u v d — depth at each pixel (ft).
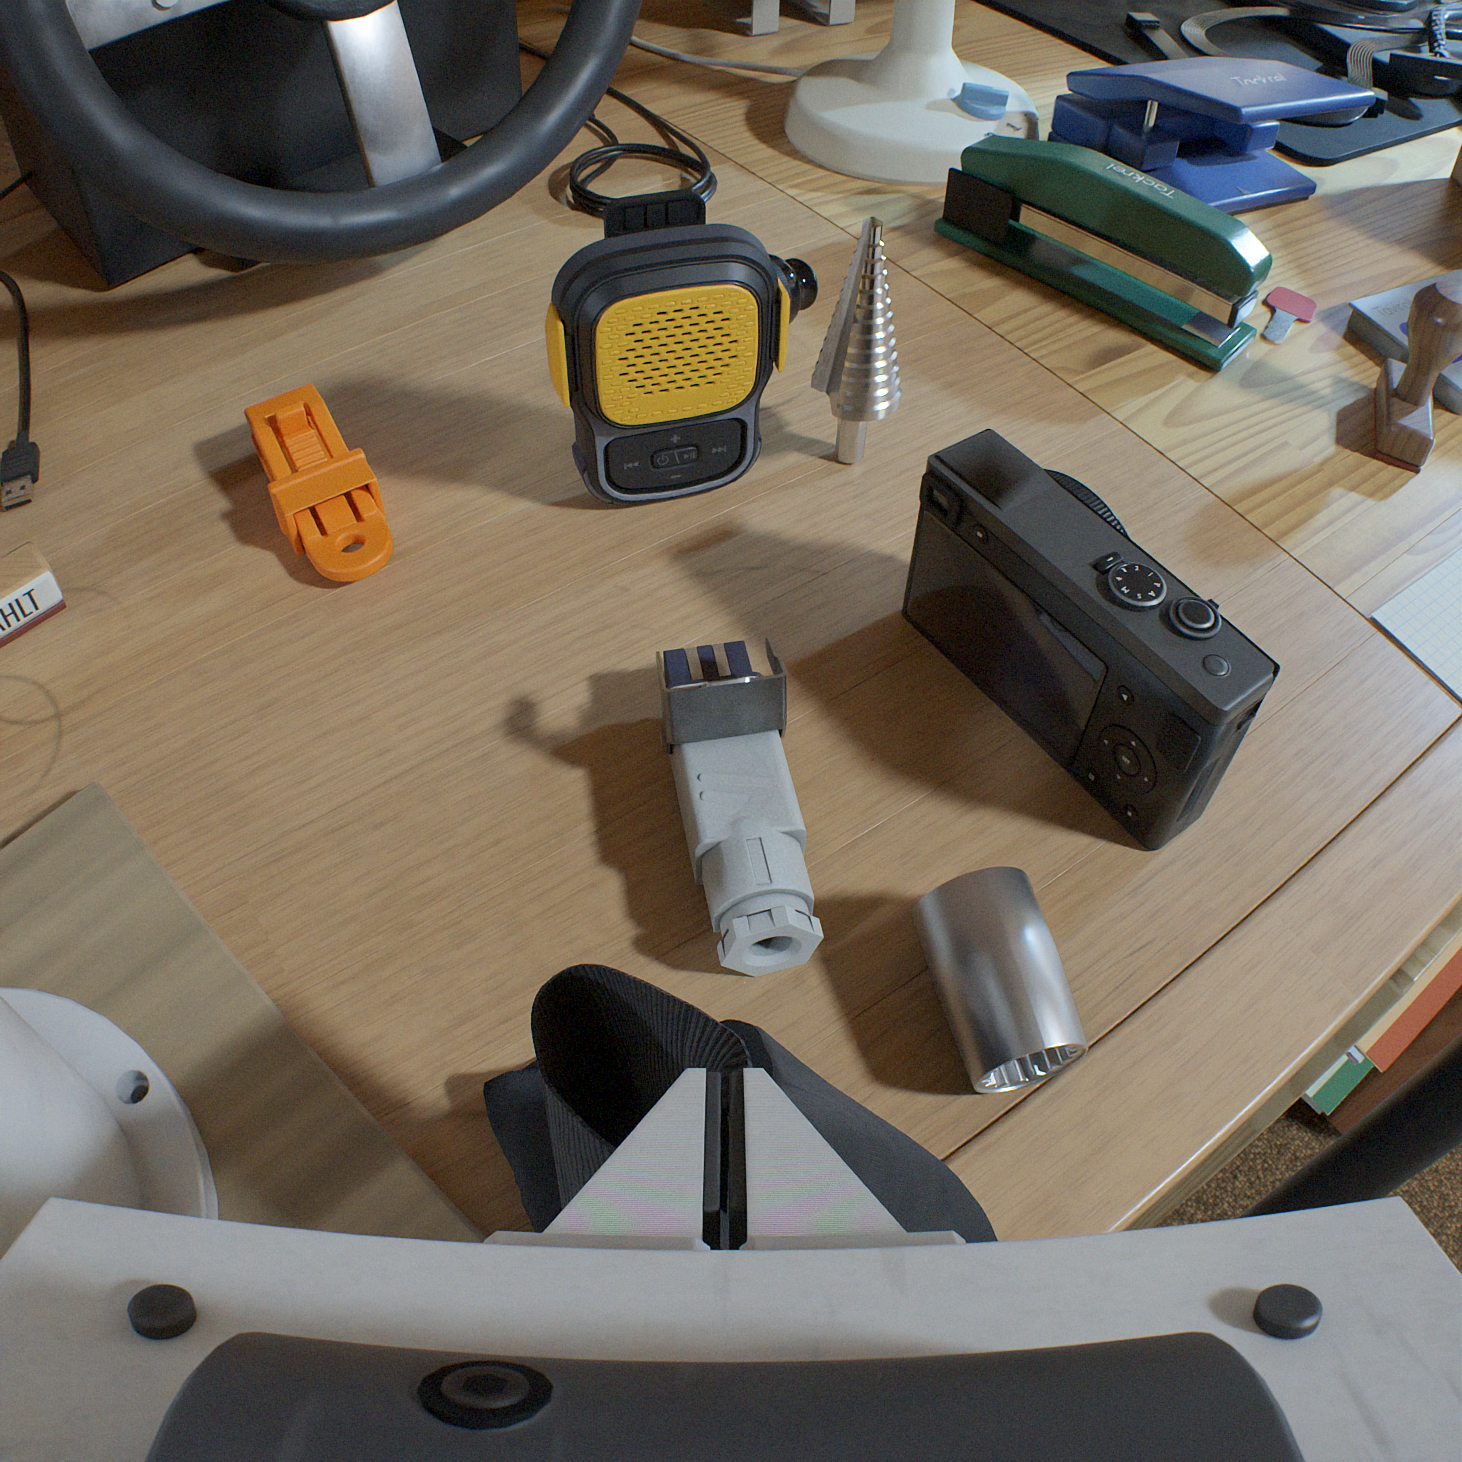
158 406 1.482
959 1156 0.911
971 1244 0.348
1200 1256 0.332
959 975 0.921
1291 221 1.837
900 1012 0.987
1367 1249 0.324
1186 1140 0.911
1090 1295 0.320
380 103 1.475
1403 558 1.330
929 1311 0.319
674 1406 0.221
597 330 1.135
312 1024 0.971
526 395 1.478
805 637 1.237
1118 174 1.510
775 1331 0.313
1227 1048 0.960
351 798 1.112
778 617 1.253
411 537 1.323
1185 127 1.870
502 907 1.045
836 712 1.179
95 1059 0.868
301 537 1.290
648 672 1.207
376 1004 0.985
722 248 1.123
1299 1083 1.907
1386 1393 0.266
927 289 1.637
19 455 1.389
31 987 0.938
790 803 1.020
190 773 1.127
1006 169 1.596
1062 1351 0.243
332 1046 0.960
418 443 1.422
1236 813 1.107
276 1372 0.224
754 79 2.090
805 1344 0.307
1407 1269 0.312
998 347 1.555
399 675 1.203
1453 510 1.389
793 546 1.317
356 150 1.784
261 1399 0.214
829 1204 0.446
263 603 1.263
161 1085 0.859
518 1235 0.411
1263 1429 0.201
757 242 1.160
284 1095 0.893
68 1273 0.315
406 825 1.095
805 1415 0.218
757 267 1.144
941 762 1.143
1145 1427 0.206
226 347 1.559
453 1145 0.911
